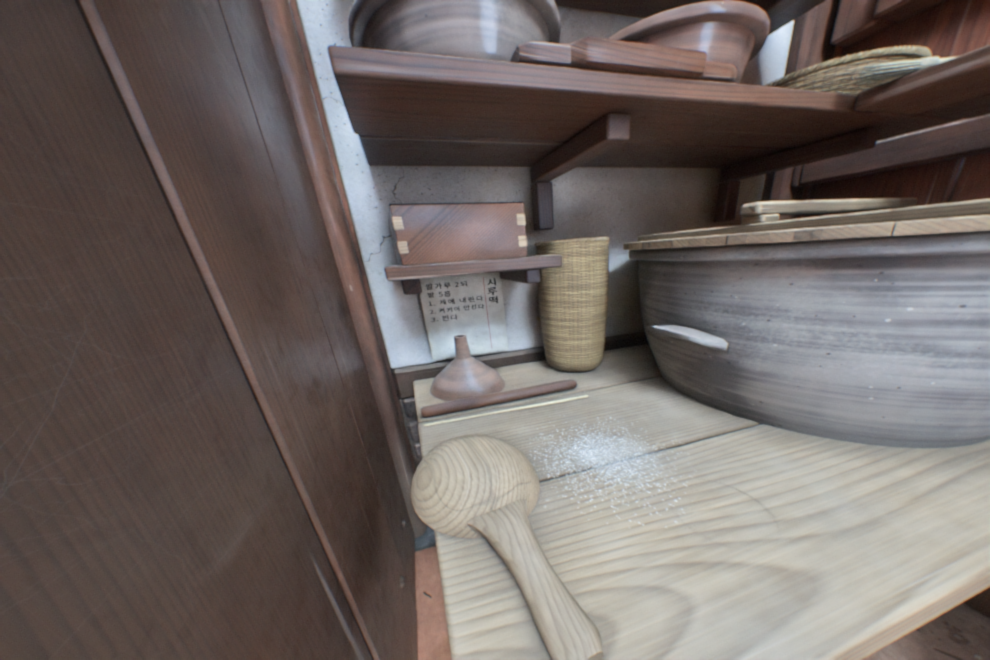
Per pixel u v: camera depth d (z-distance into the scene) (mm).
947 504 269
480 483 282
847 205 409
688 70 323
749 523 264
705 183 695
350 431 369
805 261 292
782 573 223
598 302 544
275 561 180
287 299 267
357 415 421
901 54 418
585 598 215
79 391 99
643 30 357
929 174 562
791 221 351
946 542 237
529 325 687
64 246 103
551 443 391
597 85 309
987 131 478
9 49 99
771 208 376
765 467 327
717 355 392
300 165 392
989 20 481
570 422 436
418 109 321
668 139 463
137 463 113
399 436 614
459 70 274
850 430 347
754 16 347
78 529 92
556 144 453
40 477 85
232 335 184
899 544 238
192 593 124
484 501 271
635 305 749
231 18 274
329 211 455
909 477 301
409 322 612
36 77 105
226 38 252
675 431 399
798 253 283
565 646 177
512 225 419
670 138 460
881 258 262
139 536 108
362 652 277
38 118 103
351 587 279
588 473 335
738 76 397
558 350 588
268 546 177
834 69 438
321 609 221
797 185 713
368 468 415
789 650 181
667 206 687
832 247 267
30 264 93
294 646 182
